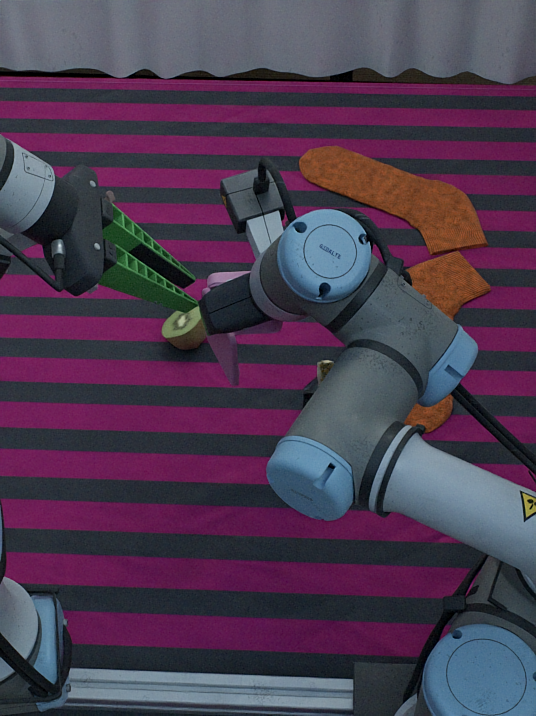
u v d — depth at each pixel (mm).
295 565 1202
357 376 797
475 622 924
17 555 1215
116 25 1579
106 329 1387
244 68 1647
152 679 1103
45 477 1270
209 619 1169
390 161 1542
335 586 1188
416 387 815
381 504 764
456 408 1311
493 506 739
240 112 1603
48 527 1234
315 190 1514
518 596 927
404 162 1540
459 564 1199
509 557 740
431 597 1178
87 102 1621
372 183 1509
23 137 1583
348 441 768
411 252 1448
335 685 1096
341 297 819
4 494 1258
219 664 1142
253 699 1089
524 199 1497
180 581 1194
